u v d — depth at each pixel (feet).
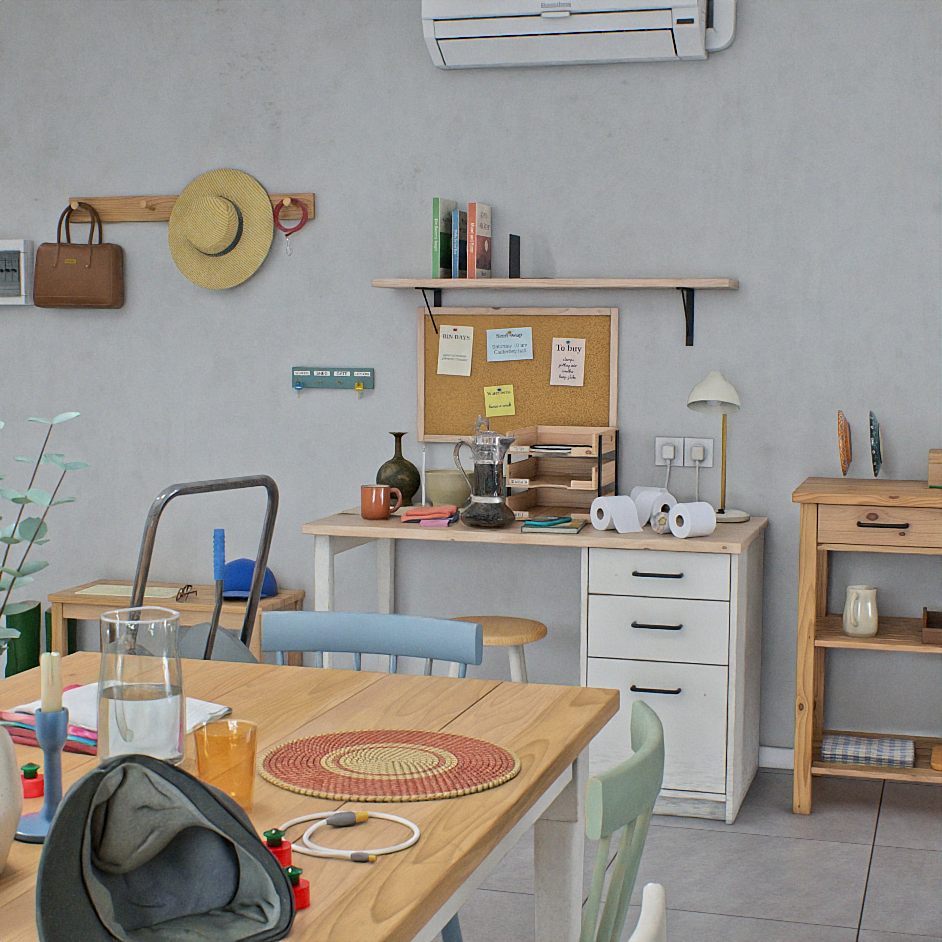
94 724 6.809
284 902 4.721
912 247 15.048
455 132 16.186
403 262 16.449
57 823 4.152
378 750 6.711
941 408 15.093
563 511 15.626
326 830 5.704
